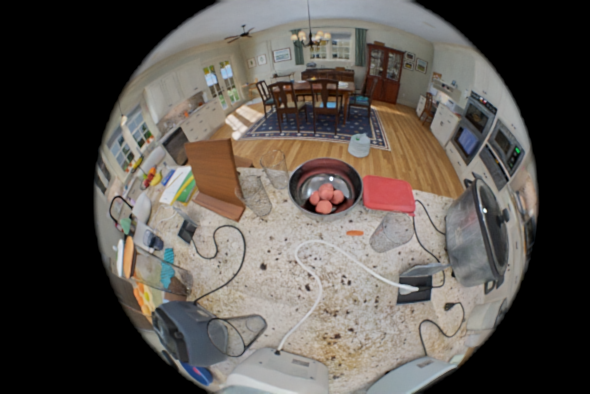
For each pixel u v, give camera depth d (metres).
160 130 1.463
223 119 2.987
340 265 0.323
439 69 1.548
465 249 0.200
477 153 1.028
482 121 0.859
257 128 2.614
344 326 0.233
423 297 0.261
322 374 0.114
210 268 0.315
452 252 0.250
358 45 2.204
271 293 0.287
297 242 0.363
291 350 0.194
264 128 2.571
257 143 2.259
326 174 0.453
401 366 0.101
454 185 1.541
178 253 0.330
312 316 0.253
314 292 0.288
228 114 3.701
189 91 1.635
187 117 1.848
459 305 0.174
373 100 3.540
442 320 0.170
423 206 0.391
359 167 1.773
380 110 3.005
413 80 2.664
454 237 0.255
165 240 0.354
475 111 0.863
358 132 2.274
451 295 0.210
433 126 2.292
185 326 0.102
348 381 0.112
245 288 0.291
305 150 2.024
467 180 0.280
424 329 0.176
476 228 0.173
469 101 0.817
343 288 0.290
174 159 1.838
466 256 0.191
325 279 0.306
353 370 0.141
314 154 1.958
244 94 3.994
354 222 0.386
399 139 2.180
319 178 0.456
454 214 0.283
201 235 0.376
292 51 2.759
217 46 1.506
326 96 1.682
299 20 1.483
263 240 0.369
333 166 0.427
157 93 0.764
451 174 1.675
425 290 0.251
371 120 2.585
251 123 2.842
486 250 0.123
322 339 0.215
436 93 2.235
